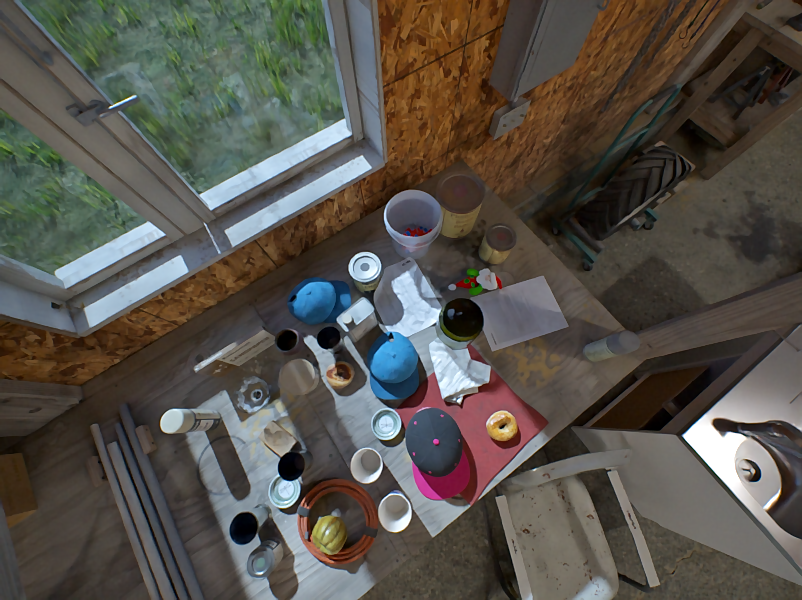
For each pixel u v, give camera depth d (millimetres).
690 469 1255
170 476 1033
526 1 872
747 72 2499
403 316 1196
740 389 1242
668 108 2456
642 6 1318
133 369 1146
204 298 1159
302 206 1069
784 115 2038
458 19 863
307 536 948
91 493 1020
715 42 1976
